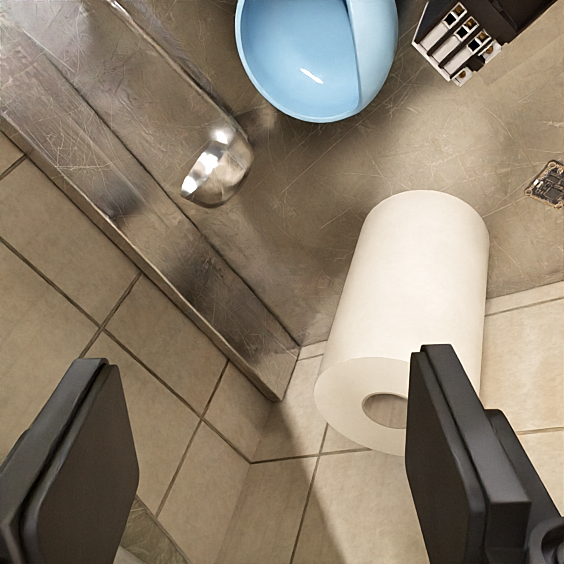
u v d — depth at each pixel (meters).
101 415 0.097
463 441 0.082
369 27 0.374
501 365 0.542
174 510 0.558
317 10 0.440
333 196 0.570
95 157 0.562
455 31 0.370
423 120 0.490
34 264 0.505
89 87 0.560
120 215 0.568
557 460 0.446
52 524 0.078
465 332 0.435
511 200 0.521
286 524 0.561
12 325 0.476
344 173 0.548
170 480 0.563
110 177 0.570
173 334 0.611
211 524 0.590
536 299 0.576
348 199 0.568
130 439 0.113
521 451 0.090
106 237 0.573
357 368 0.415
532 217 0.528
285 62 0.468
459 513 0.078
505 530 0.073
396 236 0.496
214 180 0.501
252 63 0.445
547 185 0.499
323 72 0.470
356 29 0.372
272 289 0.692
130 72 0.536
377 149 0.520
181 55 0.509
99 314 0.544
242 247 0.655
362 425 0.466
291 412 0.678
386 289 0.449
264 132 0.540
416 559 0.456
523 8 0.359
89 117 0.569
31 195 0.520
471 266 0.486
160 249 0.599
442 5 0.373
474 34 0.367
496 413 0.099
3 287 0.478
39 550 0.075
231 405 0.654
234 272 0.685
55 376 0.494
